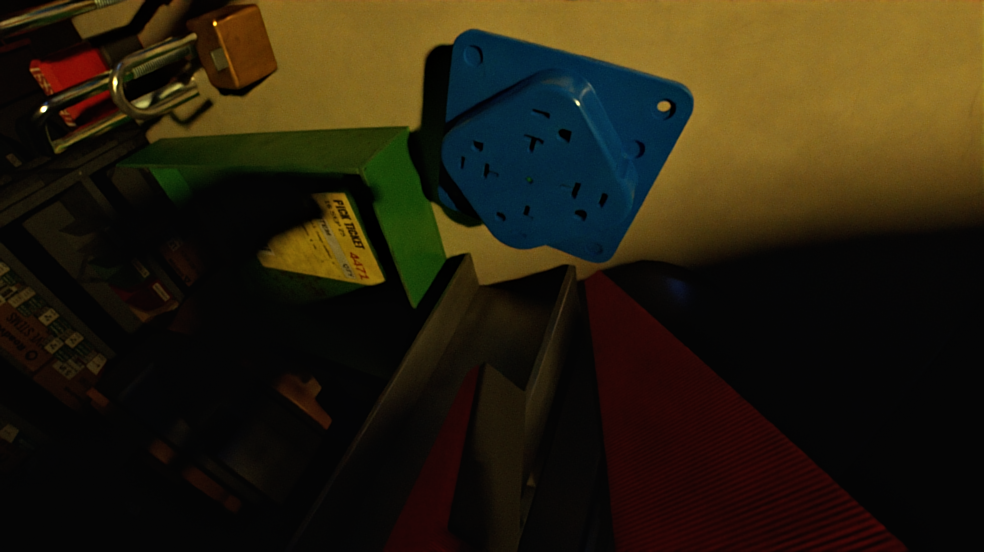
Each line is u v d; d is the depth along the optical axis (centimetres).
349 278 41.6
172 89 32.3
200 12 28.5
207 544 180.5
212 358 104.6
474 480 5.7
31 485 156.6
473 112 19.8
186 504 217.5
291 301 52.3
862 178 16.7
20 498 153.4
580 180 18.2
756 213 19.9
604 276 6.2
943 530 157.1
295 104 30.1
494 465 6.1
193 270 193.9
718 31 16.1
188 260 191.4
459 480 5.7
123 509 167.6
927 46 13.2
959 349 110.3
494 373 7.7
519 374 25.9
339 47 25.2
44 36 238.2
